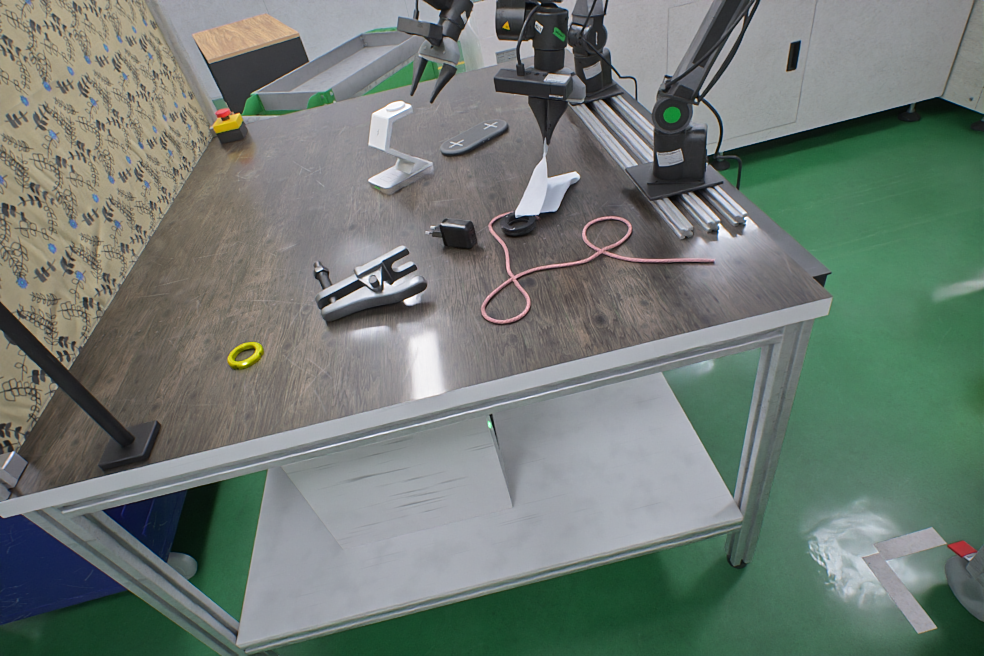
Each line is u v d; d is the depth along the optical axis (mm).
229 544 1513
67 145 1028
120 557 838
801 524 1289
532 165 1166
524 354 743
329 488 1043
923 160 2336
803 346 793
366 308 871
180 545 1538
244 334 888
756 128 2428
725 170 2554
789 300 734
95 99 1148
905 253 1923
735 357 1703
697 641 1147
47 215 936
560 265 873
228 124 1589
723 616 1173
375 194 1191
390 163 1302
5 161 876
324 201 1208
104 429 701
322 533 1221
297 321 890
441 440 1010
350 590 1113
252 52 2410
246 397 774
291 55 2486
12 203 869
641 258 858
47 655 1365
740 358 1696
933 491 1294
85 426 787
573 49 1317
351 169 1315
